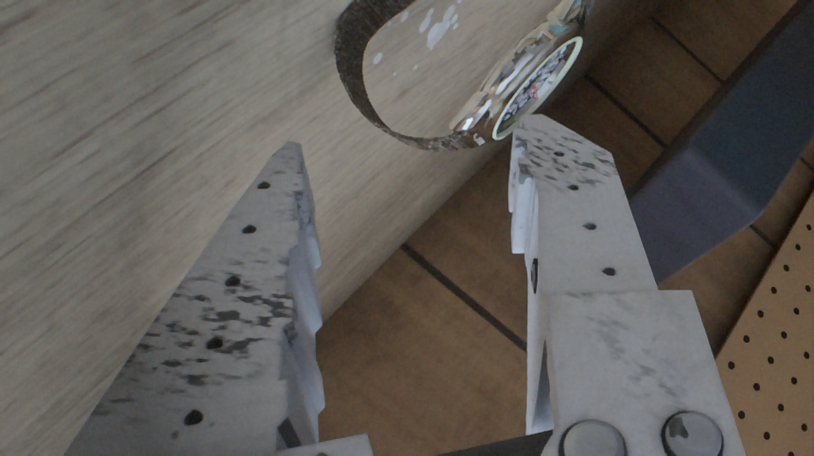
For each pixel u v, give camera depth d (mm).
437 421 348
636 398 61
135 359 58
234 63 115
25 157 85
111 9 81
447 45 205
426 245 374
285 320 67
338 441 53
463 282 380
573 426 57
